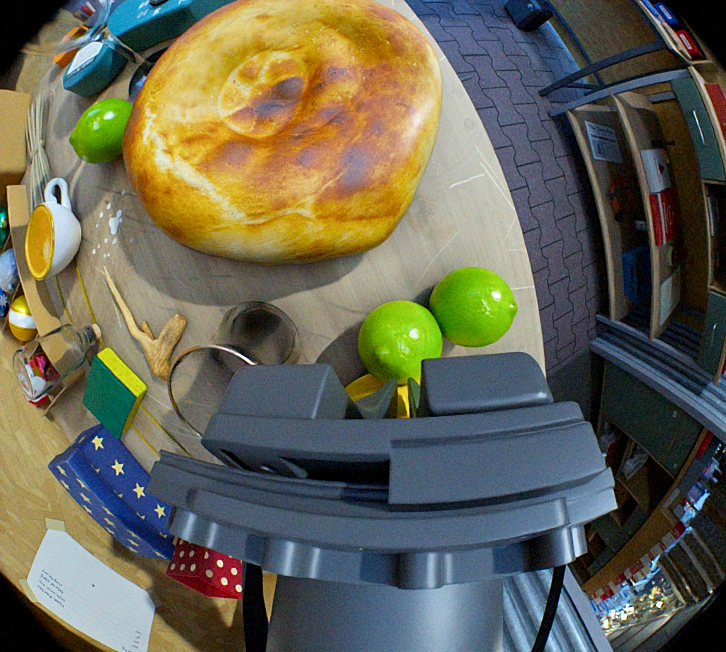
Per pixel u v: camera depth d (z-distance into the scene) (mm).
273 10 85
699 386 561
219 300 184
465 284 154
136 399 179
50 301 154
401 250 186
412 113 124
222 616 264
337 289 190
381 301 196
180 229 125
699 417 488
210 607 261
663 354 859
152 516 202
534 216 1045
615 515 1261
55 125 91
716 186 289
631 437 1083
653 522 737
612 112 728
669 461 716
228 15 76
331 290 190
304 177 124
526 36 692
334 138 125
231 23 82
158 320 182
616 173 851
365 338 159
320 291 190
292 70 120
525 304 209
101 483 158
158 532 193
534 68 775
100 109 79
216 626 233
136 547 174
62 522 128
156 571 229
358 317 198
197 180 113
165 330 173
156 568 233
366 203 138
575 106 687
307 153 122
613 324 1108
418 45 103
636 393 1015
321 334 200
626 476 1183
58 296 157
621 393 1156
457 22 684
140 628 108
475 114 155
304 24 98
